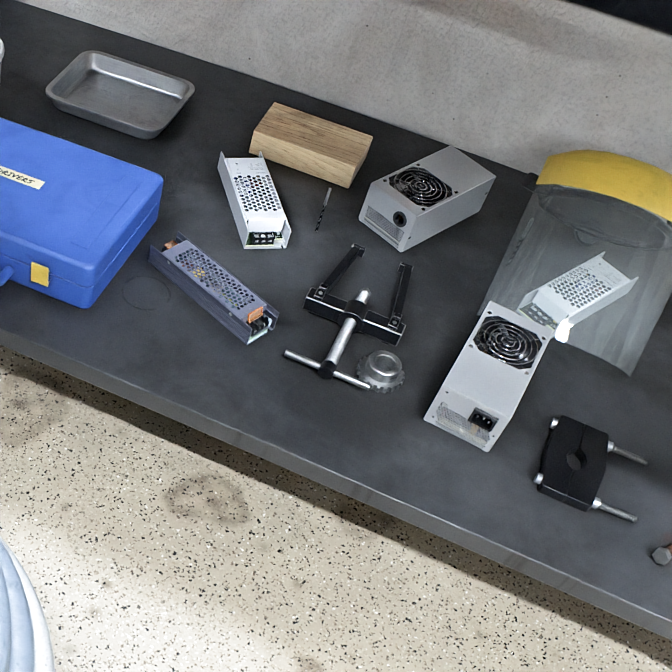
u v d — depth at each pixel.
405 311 1.254
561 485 1.085
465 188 1.309
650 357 1.231
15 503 1.271
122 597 1.198
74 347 1.189
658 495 1.101
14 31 1.601
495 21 1.344
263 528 1.266
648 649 1.186
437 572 1.238
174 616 1.186
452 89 1.449
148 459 1.322
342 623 1.190
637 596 1.020
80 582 1.208
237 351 1.198
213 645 1.166
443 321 1.248
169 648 1.161
